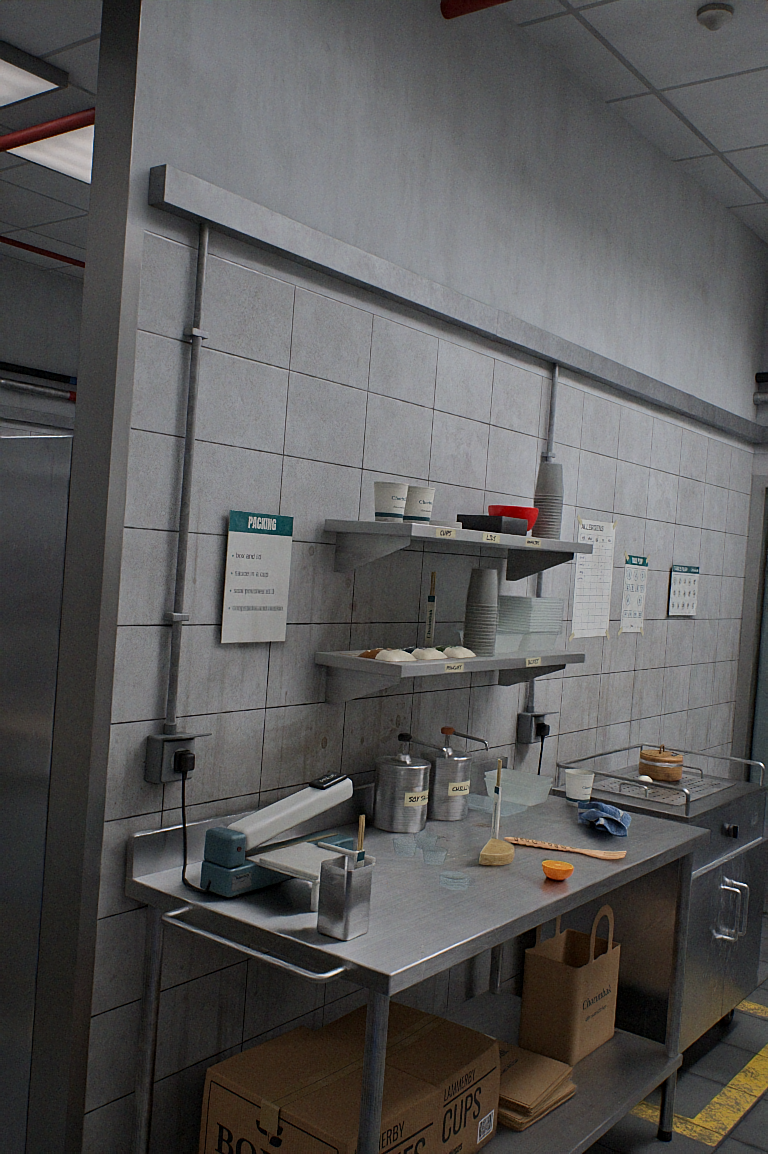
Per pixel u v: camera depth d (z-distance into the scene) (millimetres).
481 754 3316
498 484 3288
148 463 2189
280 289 2464
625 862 2580
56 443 2217
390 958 1855
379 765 2727
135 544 2177
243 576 2410
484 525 2915
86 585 2143
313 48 2497
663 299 4179
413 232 2855
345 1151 1959
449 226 2986
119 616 2156
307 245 2453
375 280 2660
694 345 4461
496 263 3194
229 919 2014
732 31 3147
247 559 2416
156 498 2212
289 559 2528
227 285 2331
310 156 2514
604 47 3299
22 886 2242
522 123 3258
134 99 2098
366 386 2740
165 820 2292
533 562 3280
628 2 3029
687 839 2851
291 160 2464
